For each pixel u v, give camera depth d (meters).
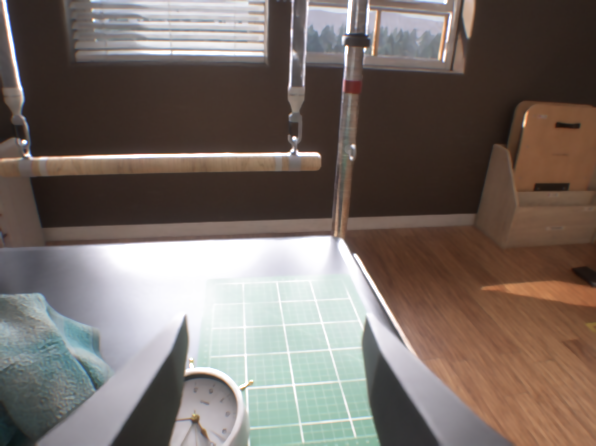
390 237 2.215
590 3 1.937
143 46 1.766
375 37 1.994
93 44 1.737
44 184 1.894
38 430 0.326
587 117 2.040
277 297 0.571
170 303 0.551
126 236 2.069
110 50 1.817
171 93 1.818
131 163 0.692
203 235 2.139
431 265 1.958
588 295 1.760
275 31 1.777
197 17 1.755
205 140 1.938
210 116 1.893
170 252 0.676
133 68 1.744
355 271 0.649
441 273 1.894
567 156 2.114
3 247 0.731
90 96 1.762
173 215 2.077
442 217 2.348
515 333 1.512
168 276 0.611
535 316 1.611
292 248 0.707
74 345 0.426
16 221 1.652
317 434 0.374
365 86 1.951
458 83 2.019
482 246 2.162
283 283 0.603
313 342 0.490
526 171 2.106
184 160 0.708
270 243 0.720
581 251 2.153
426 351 1.413
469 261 2.008
